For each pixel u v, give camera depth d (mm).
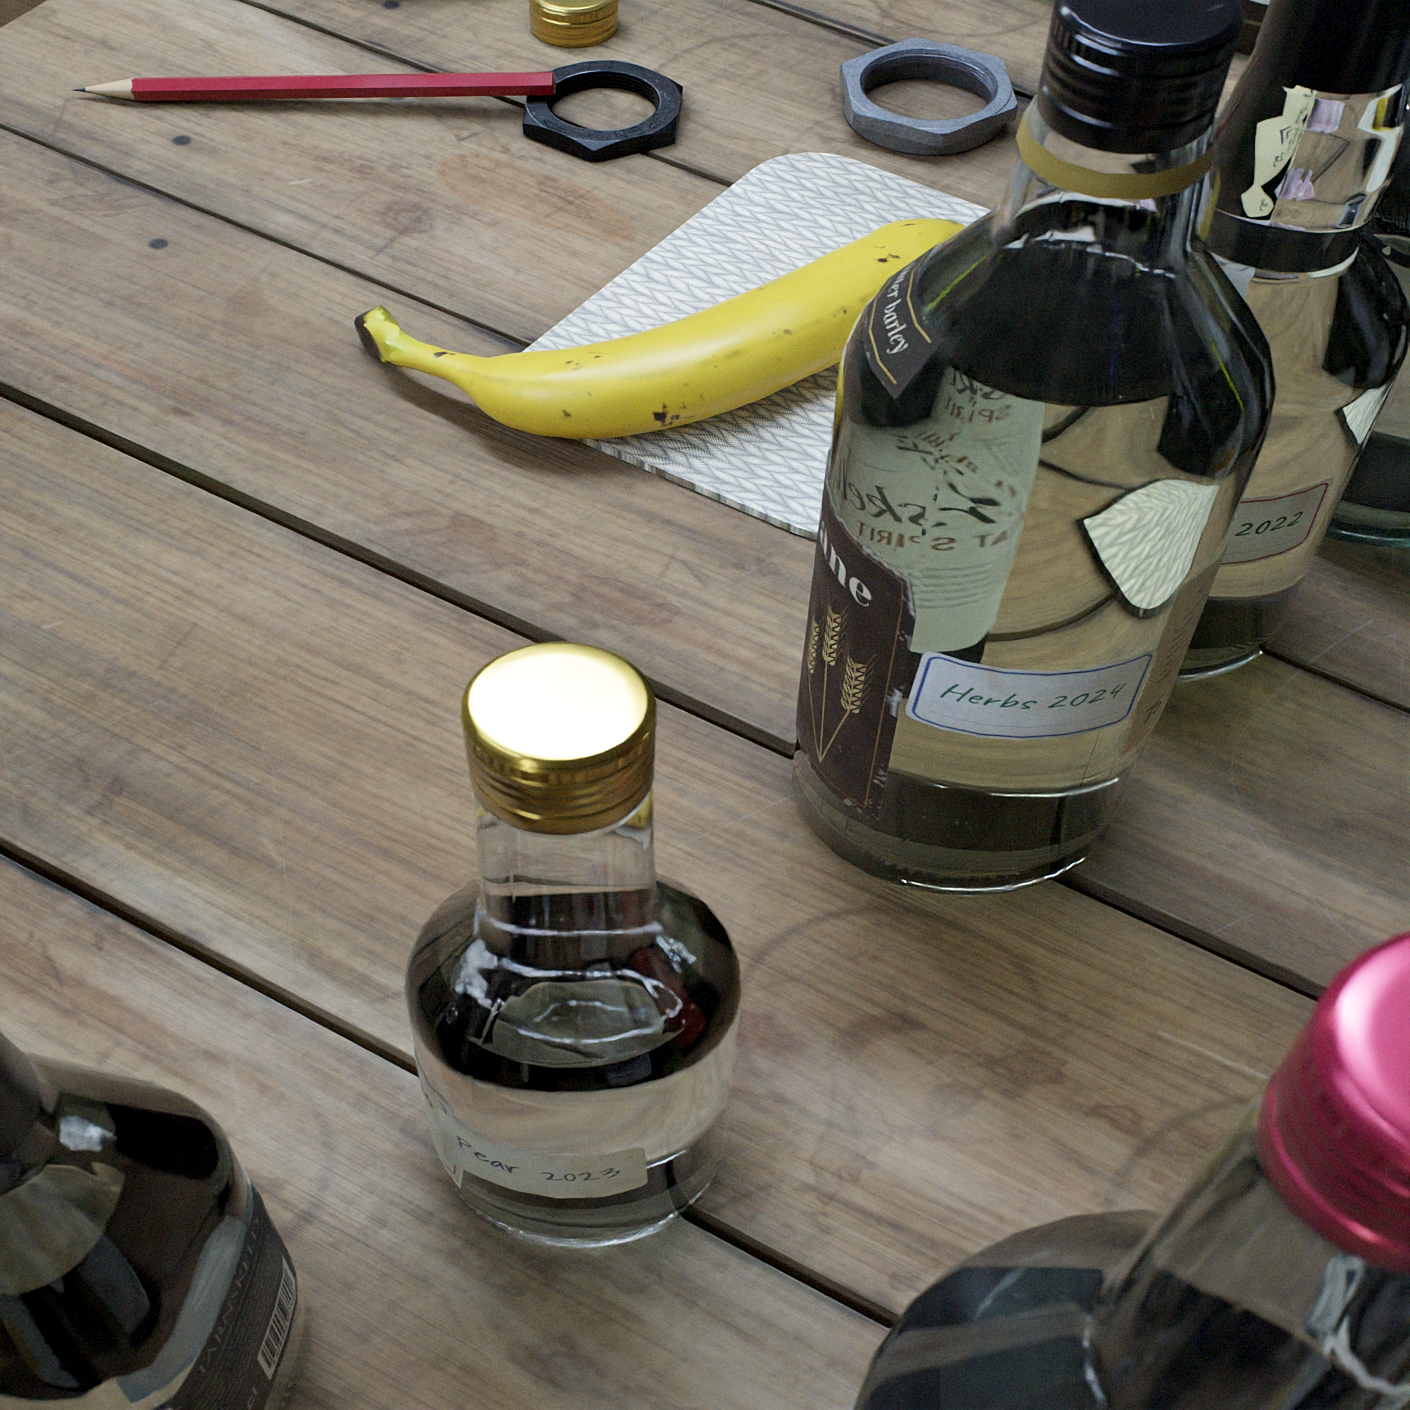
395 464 661
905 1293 506
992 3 808
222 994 550
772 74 780
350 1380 491
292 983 552
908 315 430
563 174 744
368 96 756
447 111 763
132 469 658
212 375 682
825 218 728
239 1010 547
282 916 564
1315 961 562
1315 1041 188
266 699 606
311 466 660
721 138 758
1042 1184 523
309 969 555
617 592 632
